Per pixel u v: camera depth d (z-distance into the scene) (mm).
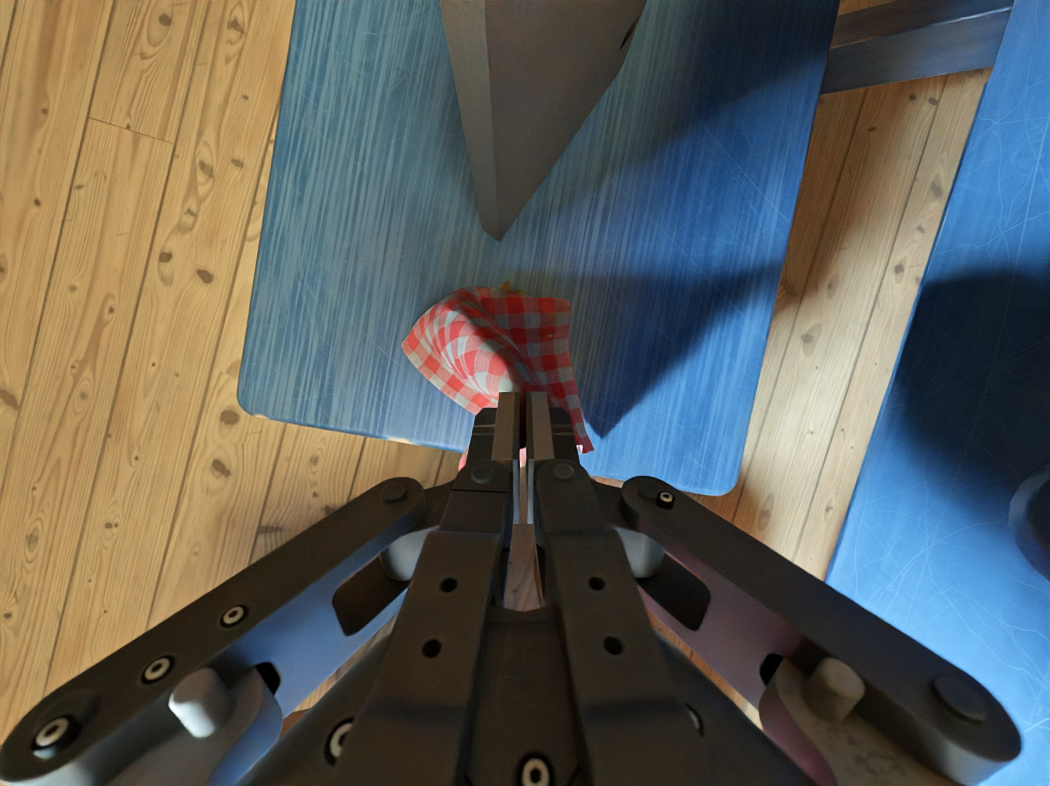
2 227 641
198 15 640
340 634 73
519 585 728
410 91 242
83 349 660
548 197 250
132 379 667
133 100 642
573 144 249
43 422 663
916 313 153
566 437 109
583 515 77
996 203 136
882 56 455
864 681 53
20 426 661
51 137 638
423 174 245
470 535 67
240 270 667
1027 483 86
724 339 263
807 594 63
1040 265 119
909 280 738
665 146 253
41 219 644
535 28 114
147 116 644
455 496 82
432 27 240
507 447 98
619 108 250
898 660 55
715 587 68
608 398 260
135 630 692
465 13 92
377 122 242
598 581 61
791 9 252
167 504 682
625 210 254
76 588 682
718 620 70
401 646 51
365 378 250
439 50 241
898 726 51
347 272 246
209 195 657
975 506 119
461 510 78
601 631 53
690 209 256
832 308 733
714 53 251
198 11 640
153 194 652
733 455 268
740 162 256
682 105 252
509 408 115
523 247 251
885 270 735
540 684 52
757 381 267
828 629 58
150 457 676
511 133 149
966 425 126
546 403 118
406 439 255
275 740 59
